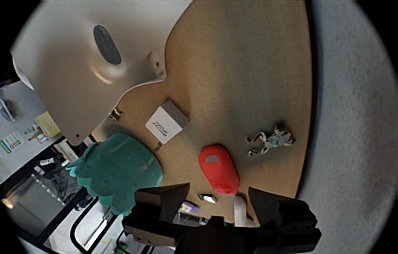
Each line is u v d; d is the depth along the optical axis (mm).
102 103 116
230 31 101
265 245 80
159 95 171
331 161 98
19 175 1061
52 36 59
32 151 1249
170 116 155
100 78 107
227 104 145
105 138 312
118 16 84
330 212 92
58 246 2661
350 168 68
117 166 198
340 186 80
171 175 289
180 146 217
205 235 68
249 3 81
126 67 110
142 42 111
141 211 104
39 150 1340
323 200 110
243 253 58
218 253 55
